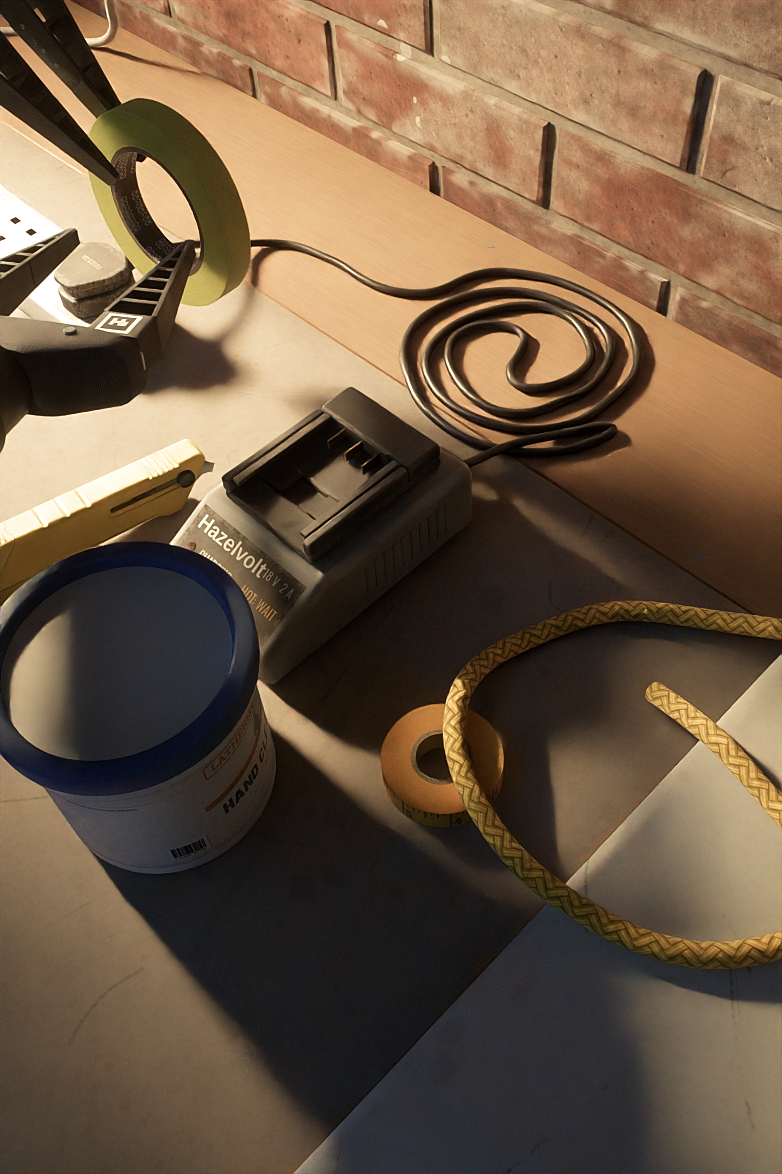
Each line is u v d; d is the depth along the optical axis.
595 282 0.788
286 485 0.603
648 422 0.701
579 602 0.619
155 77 1.001
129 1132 0.467
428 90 0.805
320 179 0.887
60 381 0.506
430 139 0.836
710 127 0.649
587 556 0.638
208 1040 0.488
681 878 0.502
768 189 0.644
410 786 0.539
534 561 0.639
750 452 0.681
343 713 0.585
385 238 0.834
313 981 0.501
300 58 0.895
